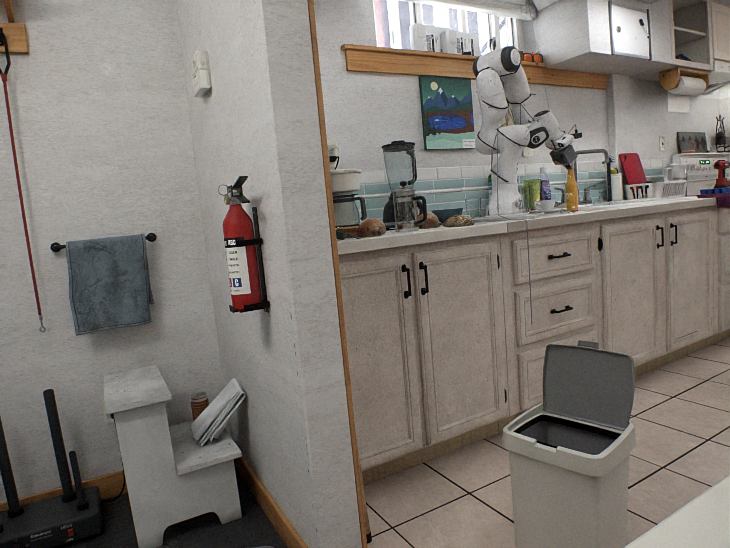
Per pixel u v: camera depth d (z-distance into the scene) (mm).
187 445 1719
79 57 1741
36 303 1730
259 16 1118
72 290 1711
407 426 1800
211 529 1629
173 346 1969
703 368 2621
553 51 2760
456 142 2555
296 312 1197
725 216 2814
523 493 1340
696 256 2680
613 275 2324
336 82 2234
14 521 1579
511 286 2022
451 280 1853
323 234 1218
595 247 2264
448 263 1841
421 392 1836
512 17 2780
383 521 1598
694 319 2713
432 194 2518
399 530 1543
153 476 1535
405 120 2423
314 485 1251
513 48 2022
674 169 3294
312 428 1237
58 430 1667
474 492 1712
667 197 2861
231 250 1296
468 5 2573
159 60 1872
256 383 1596
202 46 1618
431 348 1822
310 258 1205
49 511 1630
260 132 1219
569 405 1429
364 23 2281
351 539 1314
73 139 1752
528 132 2070
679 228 2578
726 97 3772
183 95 1924
